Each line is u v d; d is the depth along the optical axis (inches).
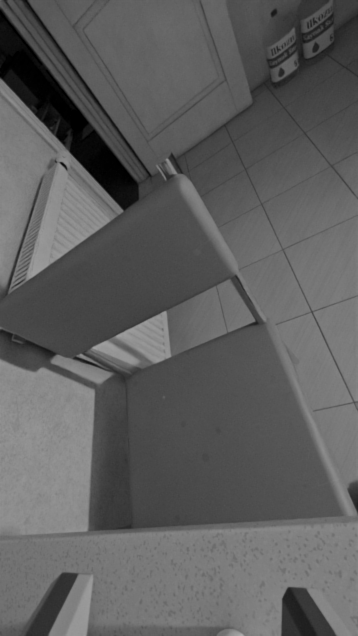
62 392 25.80
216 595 6.50
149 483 19.51
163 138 70.59
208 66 59.75
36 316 15.83
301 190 47.55
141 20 52.42
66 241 28.66
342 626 1.99
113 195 88.51
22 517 19.11
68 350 18.92
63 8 49.66
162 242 12.69
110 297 15.22
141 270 13.90
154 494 18.96
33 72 142.65
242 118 67.28
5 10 50.11
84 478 24.52
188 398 20.75
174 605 6.86
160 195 11.13
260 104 65.71
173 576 7.15
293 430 16.09
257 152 58.48
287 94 61.58
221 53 58.19
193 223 12.07
